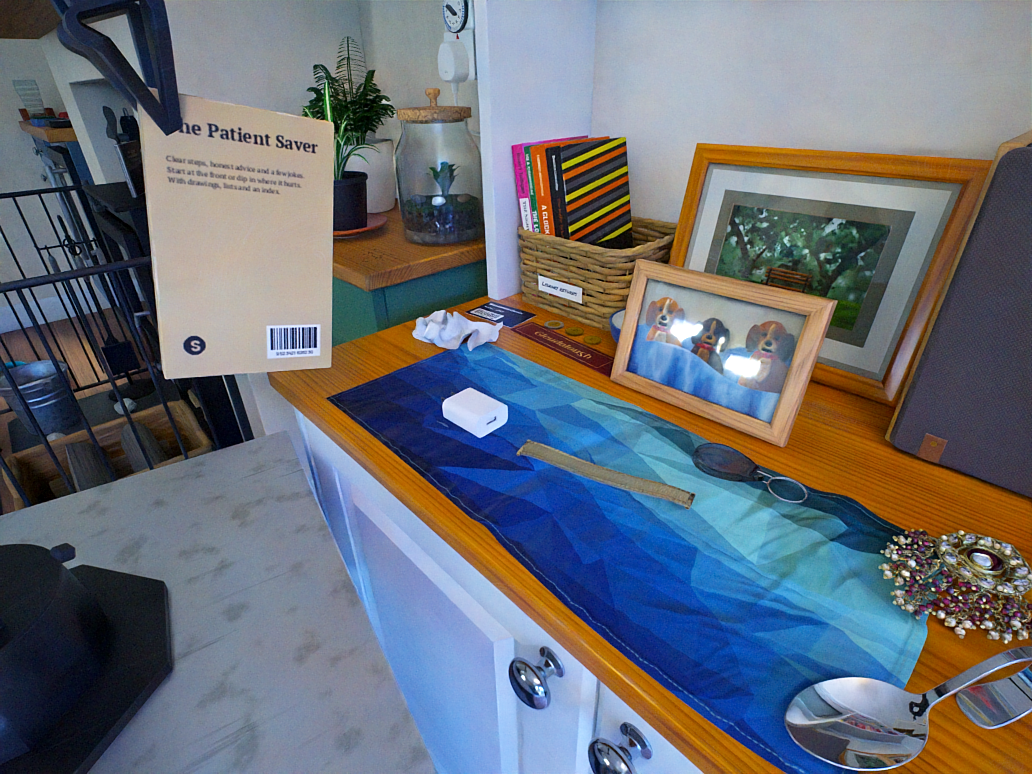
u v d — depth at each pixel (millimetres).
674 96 673
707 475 421
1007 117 466
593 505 394
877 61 517
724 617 310
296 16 1015
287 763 330
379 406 524
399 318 790
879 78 520
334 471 606
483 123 667
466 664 509
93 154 1688
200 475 579
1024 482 381
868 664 283
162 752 337
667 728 269
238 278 411
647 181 743
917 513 380
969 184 434
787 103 585
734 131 635
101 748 336
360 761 330
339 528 678
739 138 634
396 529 539
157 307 394
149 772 327
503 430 482
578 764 405
